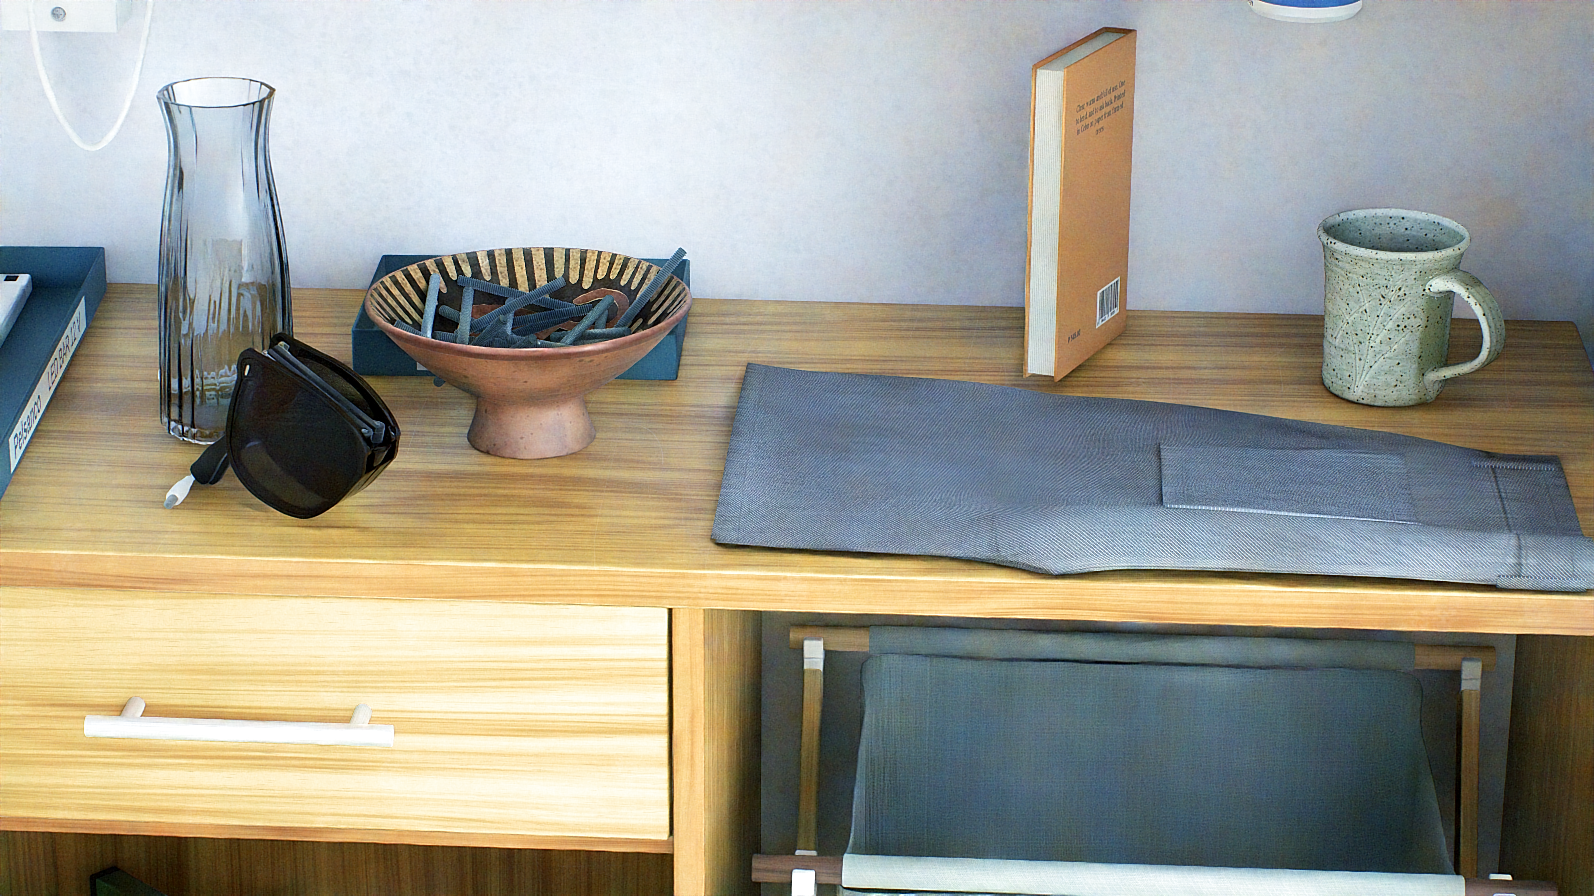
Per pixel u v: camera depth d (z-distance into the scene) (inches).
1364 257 90.57
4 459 86.29
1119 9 96.16
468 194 98.94
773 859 86.95
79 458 88.45
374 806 85.66
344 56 97.84
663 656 83.93
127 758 85.62
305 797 85.69
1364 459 86.98
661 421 90.97
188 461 88.32
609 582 82.79
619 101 97.81
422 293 90.51
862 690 97.67
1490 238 97.66
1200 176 97.56
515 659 84.18
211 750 85.42
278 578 83.24
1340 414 91.73
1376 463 86.81
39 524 84.68
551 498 86.33
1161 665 98.97
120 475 87.47
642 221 98.91
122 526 84.61
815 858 86.97
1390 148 97.00
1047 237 92.04
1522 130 96.62
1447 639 101.61
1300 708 99.15
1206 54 96.43
